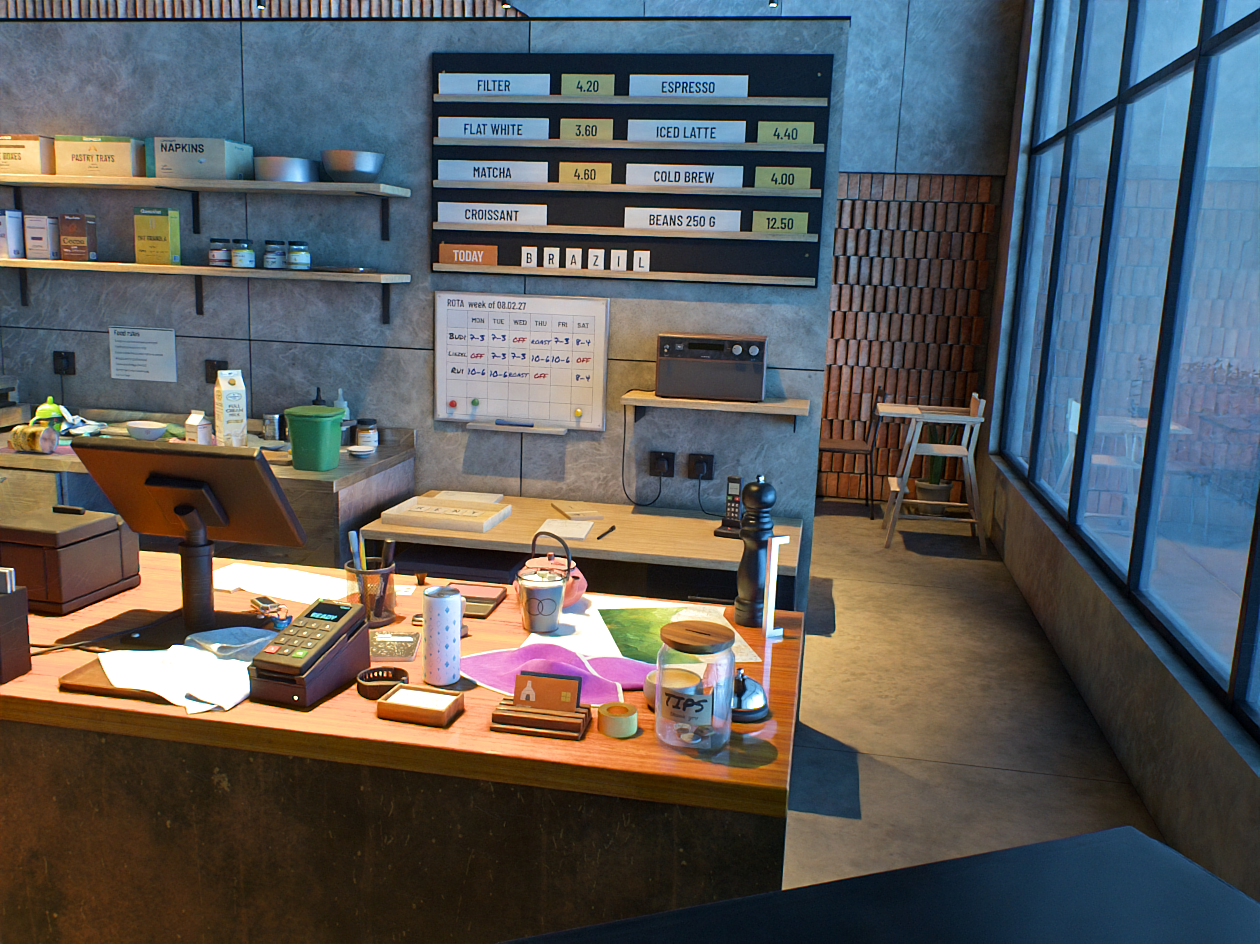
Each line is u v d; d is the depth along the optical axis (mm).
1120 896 945
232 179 3587
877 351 7430
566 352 3645
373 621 1826
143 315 3926
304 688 1469
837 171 3395
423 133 3616
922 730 3807
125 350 3960
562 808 1375
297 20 3622
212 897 1499
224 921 1503
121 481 1697
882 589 5486
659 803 1349
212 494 1674
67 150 3627
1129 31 4490
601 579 3784
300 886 1469
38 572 1796
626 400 3428
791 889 937
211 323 3883
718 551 3157
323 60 3634
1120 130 4563
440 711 1428
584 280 3605
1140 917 915
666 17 3403
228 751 1452
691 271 3517
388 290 3730
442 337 3716
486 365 3705
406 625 1822
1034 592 5197
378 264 3727
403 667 1636
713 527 3445
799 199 3414
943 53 6954
